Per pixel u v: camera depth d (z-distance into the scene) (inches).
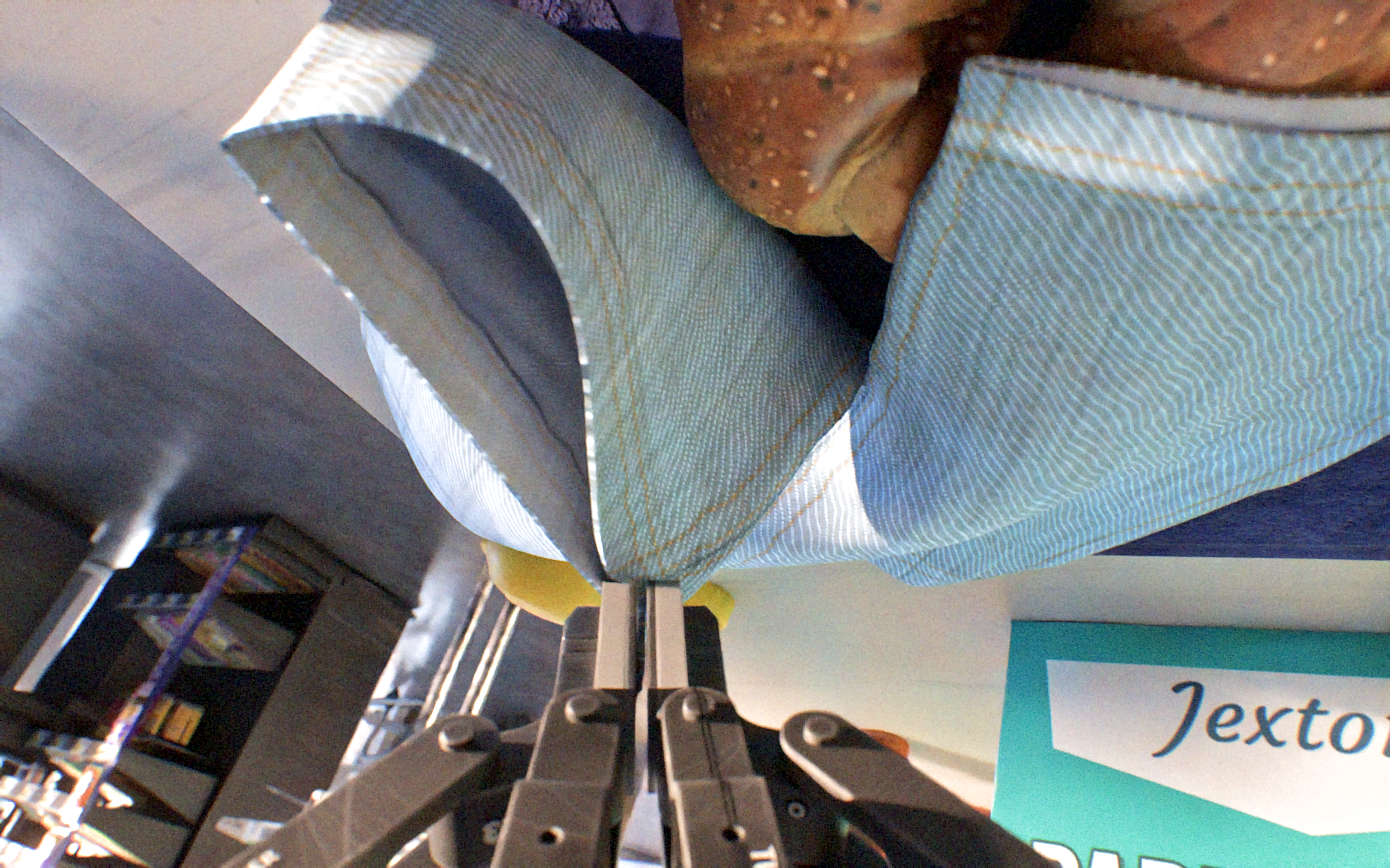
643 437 6.77
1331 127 4.98
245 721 116.72
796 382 7.94
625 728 6.07
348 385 13.53
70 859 118.53
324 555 123.81
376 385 13.29
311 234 5.36
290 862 4.56
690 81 6.16
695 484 7.42
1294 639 11.62
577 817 4.61
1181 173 5.29
